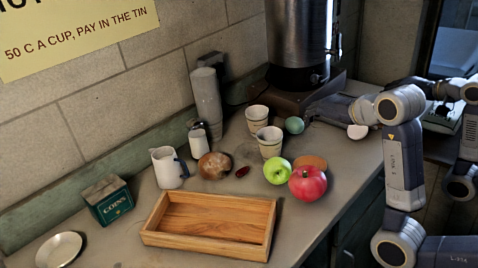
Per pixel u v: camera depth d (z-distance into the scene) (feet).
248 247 2.381
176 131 3.679
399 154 2.027
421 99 1.964
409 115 1.949
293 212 2.821
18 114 2.540
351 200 2.912
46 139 2.750
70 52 2.654
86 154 3.051
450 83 2.924
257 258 2.426
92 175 3.107
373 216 4.008
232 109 4.240
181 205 2.986
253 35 4.149
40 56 2.510
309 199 2.774
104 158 3.140
